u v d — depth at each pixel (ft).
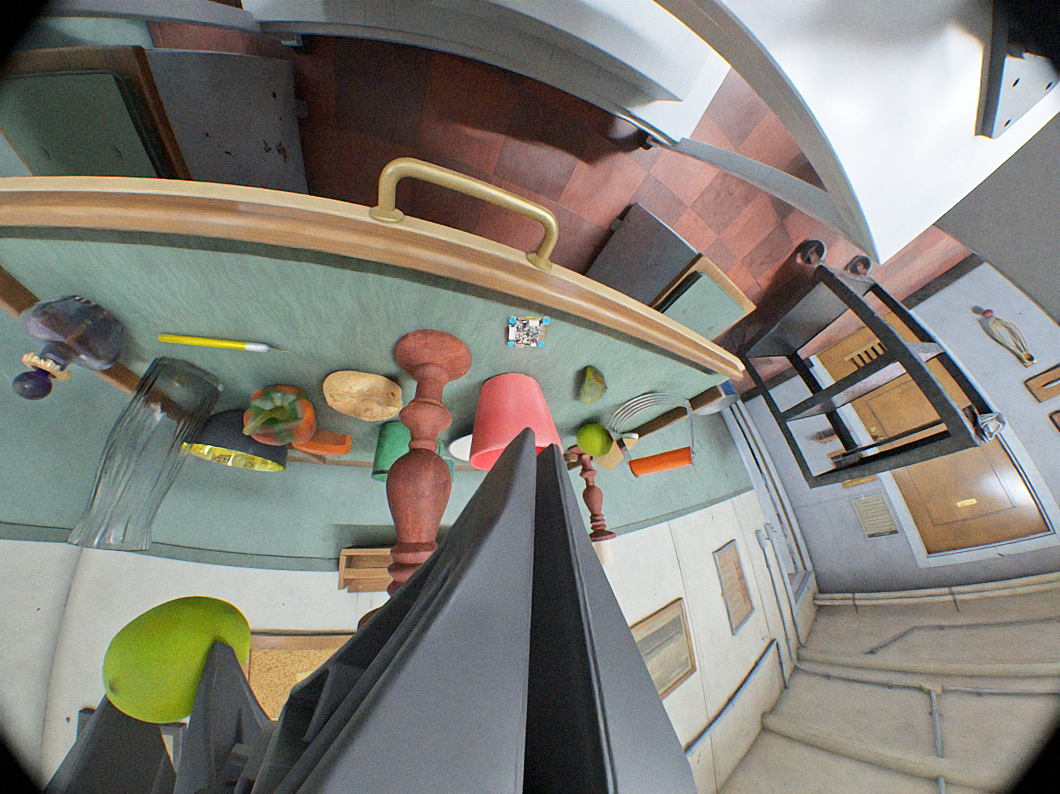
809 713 1.554
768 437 6.352
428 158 1.620
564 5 0.491
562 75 0.880
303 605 1.198
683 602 2.396
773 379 6.305
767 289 3.174
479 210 2.119
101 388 0.744
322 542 1.470
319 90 0.974
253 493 1.377
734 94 1.131
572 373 0.906
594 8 0.496
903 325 3.172
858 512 3.762
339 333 0.581
